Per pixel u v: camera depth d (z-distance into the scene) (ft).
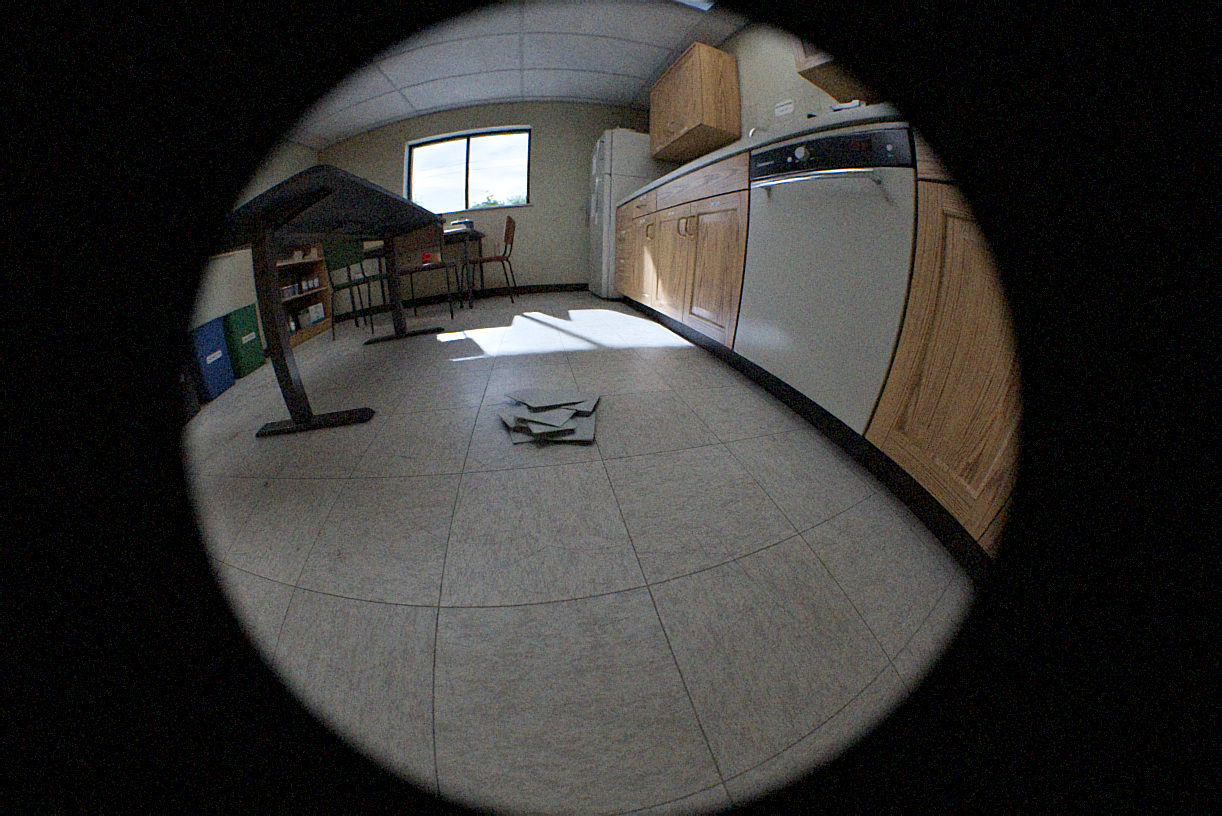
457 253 9.223
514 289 10.415
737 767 0.435
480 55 3.515
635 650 0.956
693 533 1.516
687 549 1.423
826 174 1.341
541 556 1.379
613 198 7.057
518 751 0.539
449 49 2.876
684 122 4.424
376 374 3.546
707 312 3.844
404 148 6.484
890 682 0.492
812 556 1.278
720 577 1.254
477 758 0.478
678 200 3.971
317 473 1.687
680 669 0.865
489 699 0.717
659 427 2.486
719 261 3.338
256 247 1.183
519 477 1.904
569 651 0.949
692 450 2.202
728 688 0.757
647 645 0.974
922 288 1.036
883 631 0.747
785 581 1.175
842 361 1.867
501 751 0.527
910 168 0.743
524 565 1.323
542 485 1.848
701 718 0.660
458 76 4.255
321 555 1.099
